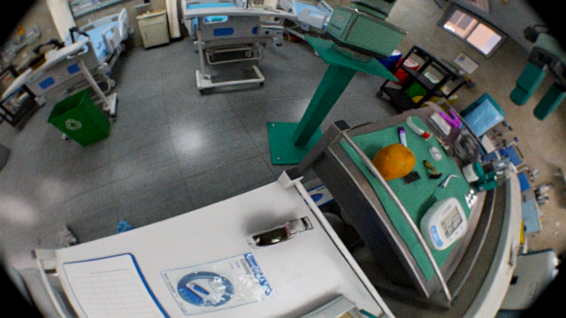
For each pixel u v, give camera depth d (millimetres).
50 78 533
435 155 356
